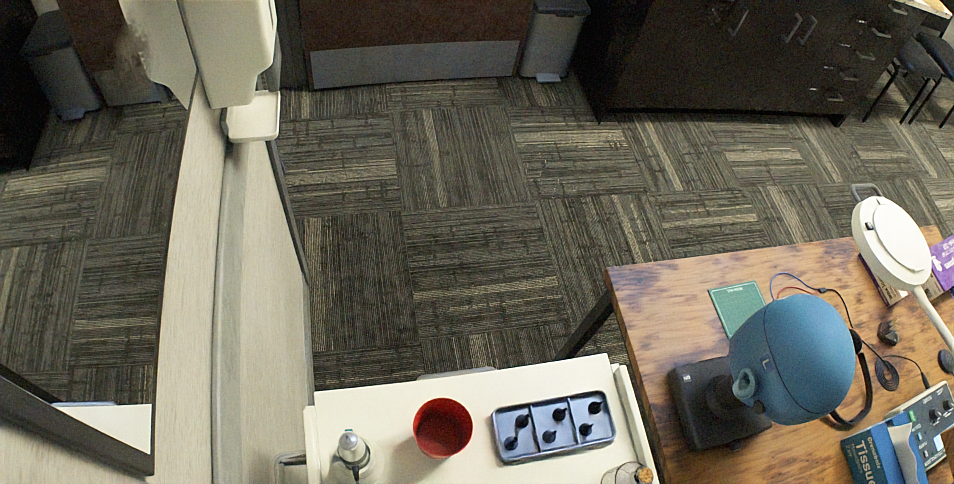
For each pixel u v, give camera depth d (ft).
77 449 0.851
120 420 1.024
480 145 6.967
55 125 0.852
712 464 2.694
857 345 3.010
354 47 6.666
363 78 7.153
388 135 6.877
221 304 2.056
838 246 3.667
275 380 3.239
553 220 6.466
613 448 2.316
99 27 1.028
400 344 5.415
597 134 7.354
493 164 6.820
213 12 1.782
